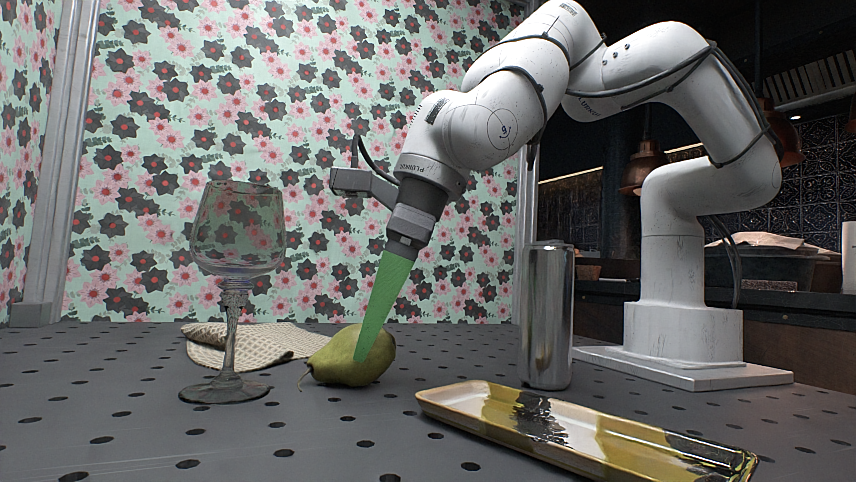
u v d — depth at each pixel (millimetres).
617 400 428
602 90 514
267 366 484
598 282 1470
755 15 1643
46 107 686
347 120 937
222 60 839
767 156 494
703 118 467
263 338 522
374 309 393
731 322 571
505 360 601
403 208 409
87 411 314
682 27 449
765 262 1343
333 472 243
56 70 699
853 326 896
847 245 1330
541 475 254
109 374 415
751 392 495
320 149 910
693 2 2120
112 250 750
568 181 5341
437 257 1010
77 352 499
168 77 799
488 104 386
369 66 965
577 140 5261
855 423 396
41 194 683
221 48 840
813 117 3126
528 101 406
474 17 1089
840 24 1776
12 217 615
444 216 1024
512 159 1115
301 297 878
